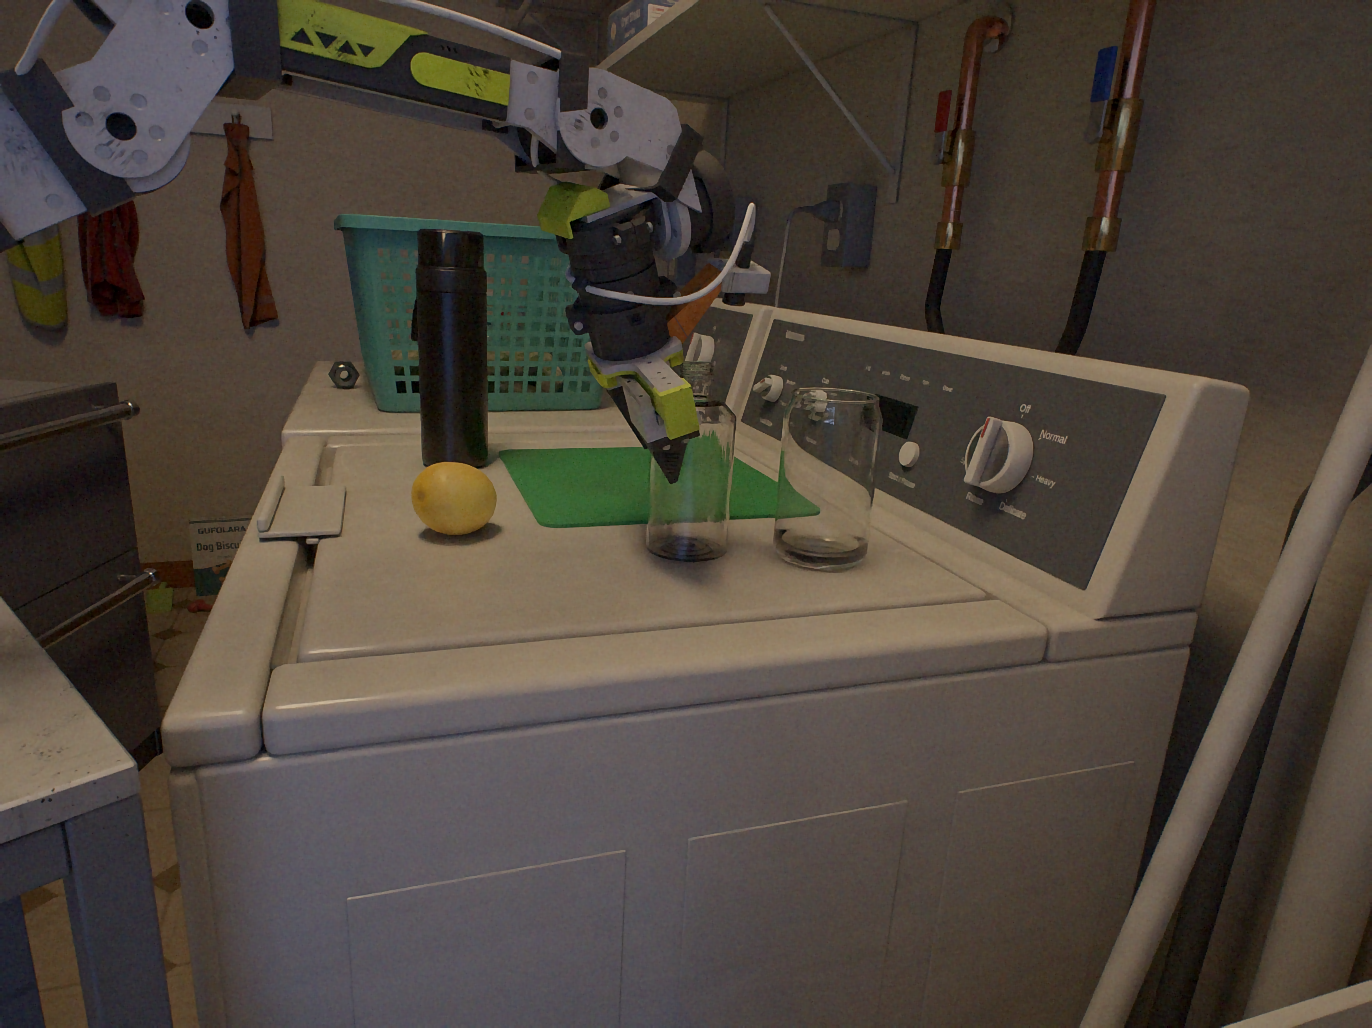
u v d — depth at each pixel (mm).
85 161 395
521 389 1344
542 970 534
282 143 2636
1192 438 587
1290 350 680
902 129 1155
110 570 1755
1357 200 629
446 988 515
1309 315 665
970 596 646
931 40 1096
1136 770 665
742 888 568
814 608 605
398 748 465
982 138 1012
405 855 483
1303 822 624
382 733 459
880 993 642
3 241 386
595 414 1285
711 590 623
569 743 497
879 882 607
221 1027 476
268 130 2599
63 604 1625
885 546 743
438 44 461
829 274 1367
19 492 1501
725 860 557
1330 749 601
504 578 623
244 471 2860
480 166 2833
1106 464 626
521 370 1328
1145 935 577
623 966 556
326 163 2688
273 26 416
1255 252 704
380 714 455
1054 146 906
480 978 521
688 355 1356
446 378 882
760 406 1157
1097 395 647
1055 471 669
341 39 435
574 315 586
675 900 554
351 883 477
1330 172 646
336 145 2684
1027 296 953
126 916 371
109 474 1737
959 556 731
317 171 2687
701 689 516
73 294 2572
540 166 535
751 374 1249
